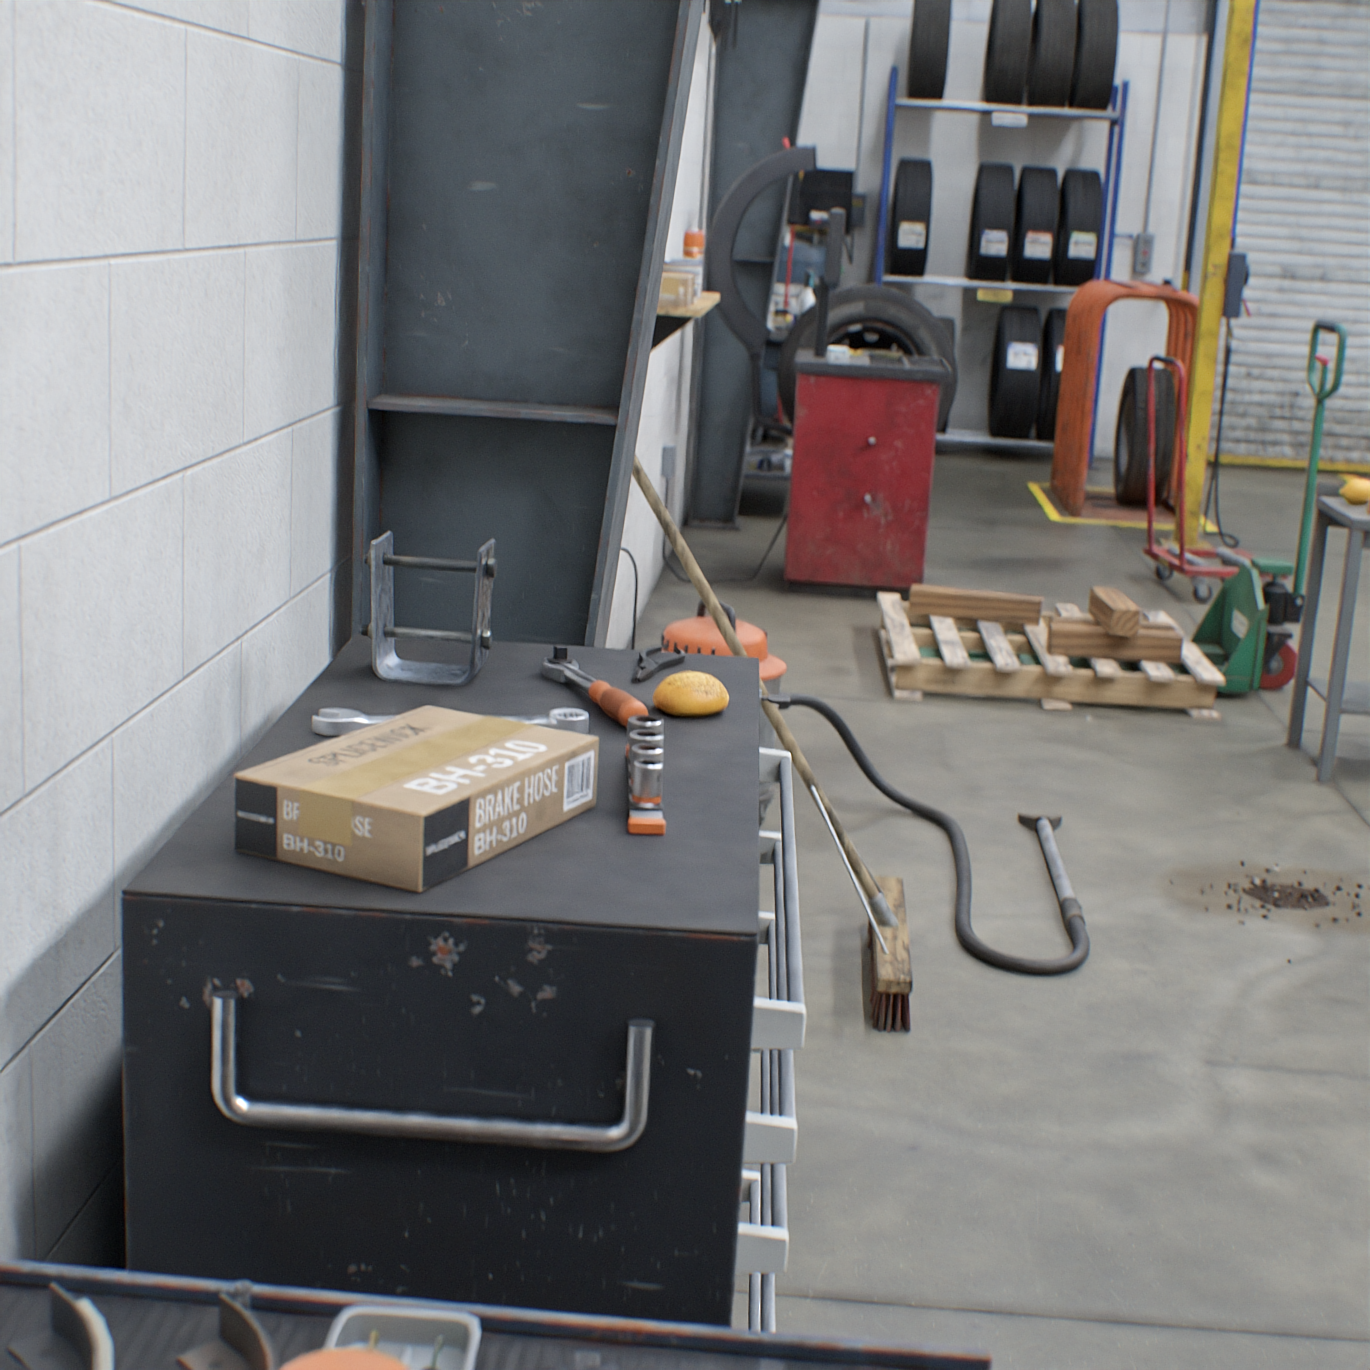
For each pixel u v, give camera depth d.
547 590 2.644
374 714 1.999
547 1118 1.507
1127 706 6.514
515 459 2.608
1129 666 6.730
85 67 1.604
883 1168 3.298
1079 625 6.622
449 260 2.557
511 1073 1.499
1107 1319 2.876
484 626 2.151
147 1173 1.529
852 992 4.029
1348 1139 3.489
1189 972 4.234
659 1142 1.508
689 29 2.419
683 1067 1.493
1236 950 4.377
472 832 1.559
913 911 4.512
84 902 1.746
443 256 2.557
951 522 10.105
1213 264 9.479
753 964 1.473
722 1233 1.523
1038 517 10.441
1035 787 5.537
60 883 1.684
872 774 5.250
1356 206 12.719
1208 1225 3.163
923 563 7.959
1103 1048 3.823
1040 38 11.918
